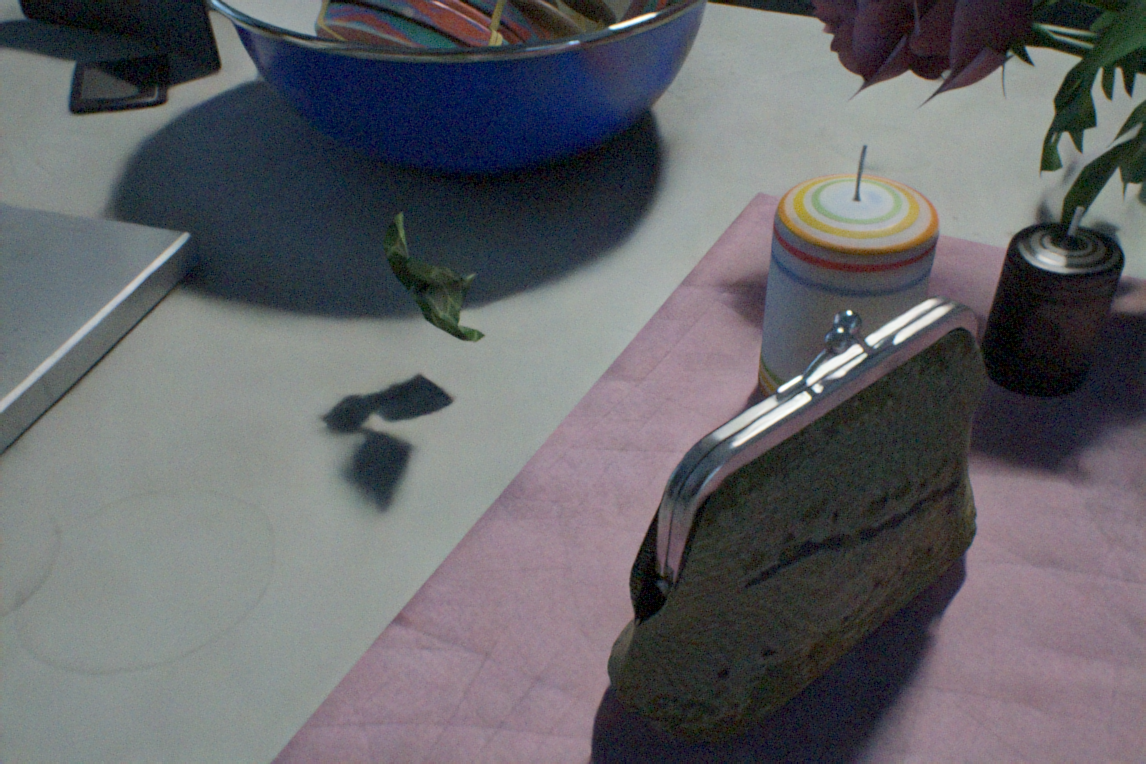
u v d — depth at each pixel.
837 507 0.277
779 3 2.033
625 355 0.418
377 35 0.473
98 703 0.306
